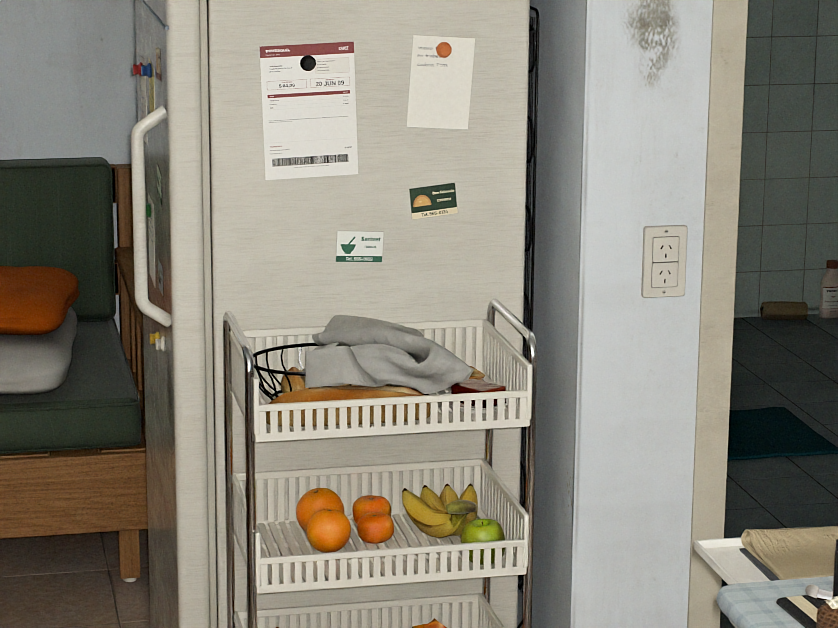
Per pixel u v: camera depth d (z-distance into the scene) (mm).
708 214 3438
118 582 4632
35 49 5123
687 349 3495
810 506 5153
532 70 3472
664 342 3484
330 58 3311
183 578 3468
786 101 6801
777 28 6735
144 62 3644
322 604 3530
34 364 4483
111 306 5140
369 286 3415
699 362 3497
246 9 3266
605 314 3449
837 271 6919
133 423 4546
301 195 3355
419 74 3348
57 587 4601
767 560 2422
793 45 6761
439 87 3360
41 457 4500
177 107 3279
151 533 3951
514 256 3456
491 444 3452
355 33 3311
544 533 3711
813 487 5292
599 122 3369
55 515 4528
